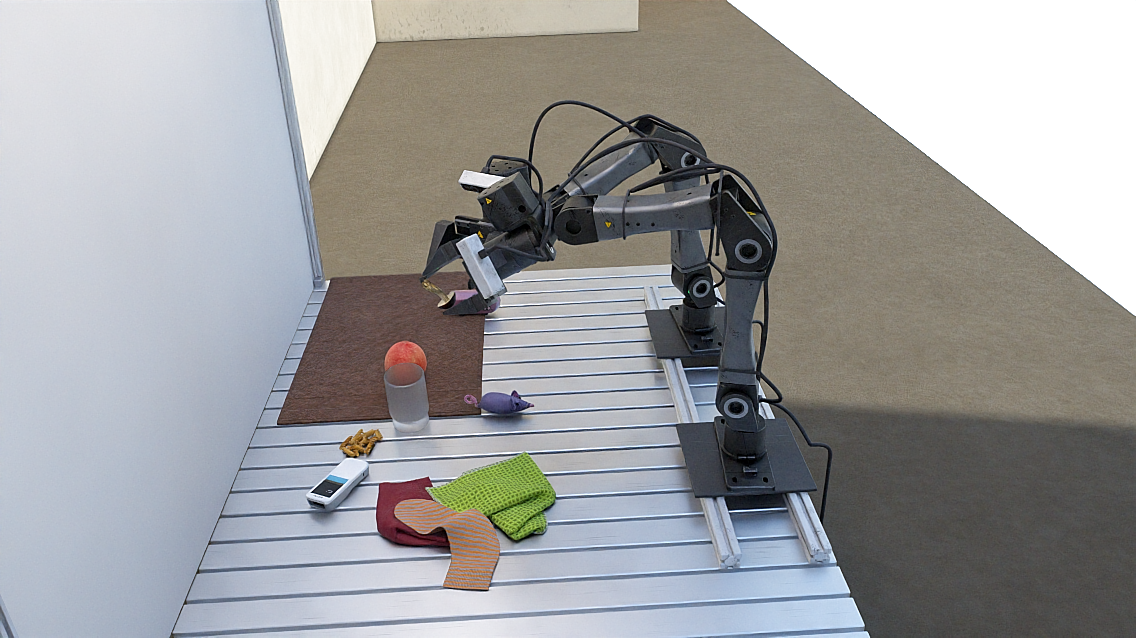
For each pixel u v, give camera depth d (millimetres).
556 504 1457
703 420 1646
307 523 1433
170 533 1259
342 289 2133
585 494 1478
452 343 1902
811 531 1344
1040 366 3180
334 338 1933
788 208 4486
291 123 1991
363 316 2015
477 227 1525
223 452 1485
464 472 1528
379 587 1310
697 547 1364
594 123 5792
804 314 3549
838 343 3351
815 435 2866
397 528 1385
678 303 2038
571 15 8055
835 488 2641
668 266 2205
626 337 1913
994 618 2207
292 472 1546
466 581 1312
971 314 3514
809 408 2995
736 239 1282
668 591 1289
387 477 1528
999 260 3919
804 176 4867
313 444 1620
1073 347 3284
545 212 1389
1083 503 2558
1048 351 3265
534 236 1365
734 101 6142
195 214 1412
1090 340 3323
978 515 2526
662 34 8029
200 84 1461
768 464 1457
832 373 3176
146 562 1179
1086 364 3183
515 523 1392
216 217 1506
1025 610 2226
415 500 1444
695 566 1330
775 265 3934
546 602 1277
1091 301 3580
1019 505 2557
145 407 1198
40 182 966
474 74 6966
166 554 1242
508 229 1374
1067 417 2914
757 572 1316
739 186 1319
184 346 1342
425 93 6525
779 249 4074
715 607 1261
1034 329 3402
